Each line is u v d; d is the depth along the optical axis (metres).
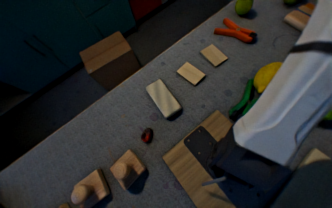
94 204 0.289
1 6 0.933
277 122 0.134
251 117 0.164
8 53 1.127
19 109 1.579
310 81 0.113
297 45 0.132
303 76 0.114
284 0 0.448
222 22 0.472
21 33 1.092
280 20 0.439
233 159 0.167
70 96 1.551
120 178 0.267
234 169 0.172
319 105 0.115
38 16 1.085
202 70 0.407
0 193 0.349
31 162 0.370
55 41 1.279
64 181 0.338
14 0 0.951
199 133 0.316
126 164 0.278
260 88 0.312
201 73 0.394
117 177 0.268
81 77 1.641
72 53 1.455
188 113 0.361
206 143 0.305
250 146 0.155
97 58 1.231
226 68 0.398
